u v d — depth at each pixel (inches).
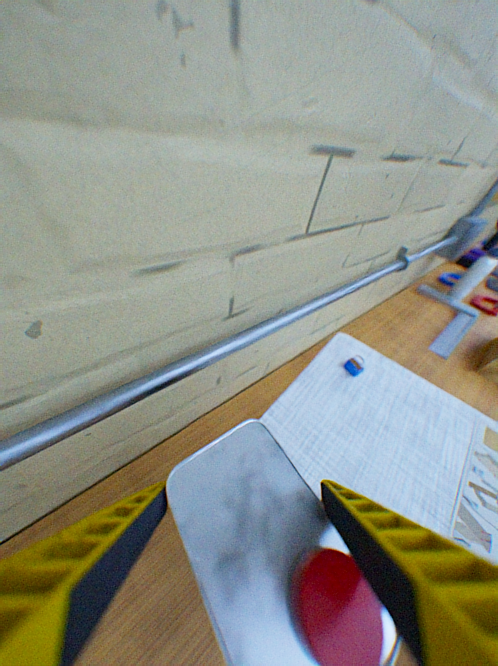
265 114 4.98
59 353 5.44
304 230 8.43
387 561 2.48
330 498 4.14
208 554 3.83
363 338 19.95
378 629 3.01
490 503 11.60
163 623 7.68
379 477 11.85
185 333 7.84
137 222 4.73
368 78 6.06
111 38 3.10
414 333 21.47
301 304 11.09
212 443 5.06
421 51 6.62
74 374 6.07
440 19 6.34
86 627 2.22
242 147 5.12
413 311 24.31
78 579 2.16
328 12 4.52
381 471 12.07
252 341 9.18
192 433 12.28
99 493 9.94
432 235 20.85
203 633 7.64
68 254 4.32
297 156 6.19
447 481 12.14
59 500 9.41
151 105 3.76
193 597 8.17
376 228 12.28
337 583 3.26
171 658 7.22
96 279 4.92
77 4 2.79
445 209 18.26
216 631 3.23
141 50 3.33
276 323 9.84
